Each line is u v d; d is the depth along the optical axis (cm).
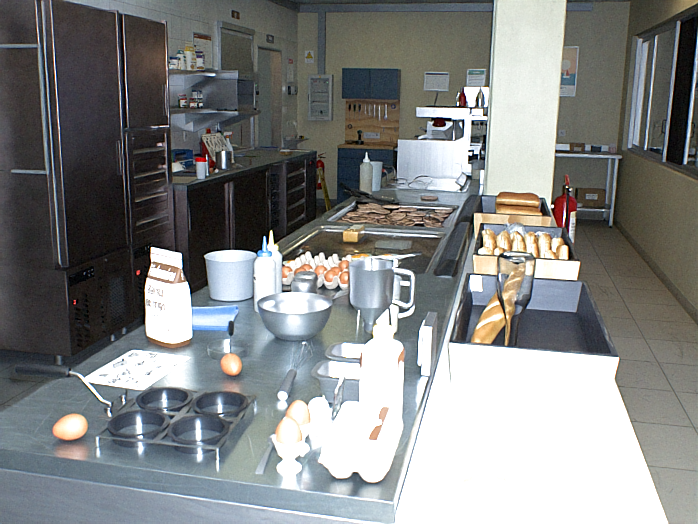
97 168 402.5
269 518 118.8
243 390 155.4
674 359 434.7
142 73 444.9
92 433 134.3
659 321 510.0
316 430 136.0
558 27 414.4
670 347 456.0
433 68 953.4
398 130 976.7
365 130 986.4
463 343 153.9
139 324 483.9
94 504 126.1
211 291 223.6
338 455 117.0
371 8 949.5
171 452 127.8
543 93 423.8
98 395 140.0
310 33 978.7
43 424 137.5
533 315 205.7
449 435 140.5
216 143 641.0
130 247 445.9
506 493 115.9
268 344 184.4
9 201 377.2
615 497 119.2
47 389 153.8
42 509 128.9
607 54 903.7
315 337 190.4
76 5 372.7
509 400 155.5
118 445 129.8
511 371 153.3
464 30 934.8
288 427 120.1
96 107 397.5
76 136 380.7
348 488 117.1
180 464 123.7
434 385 165.0
